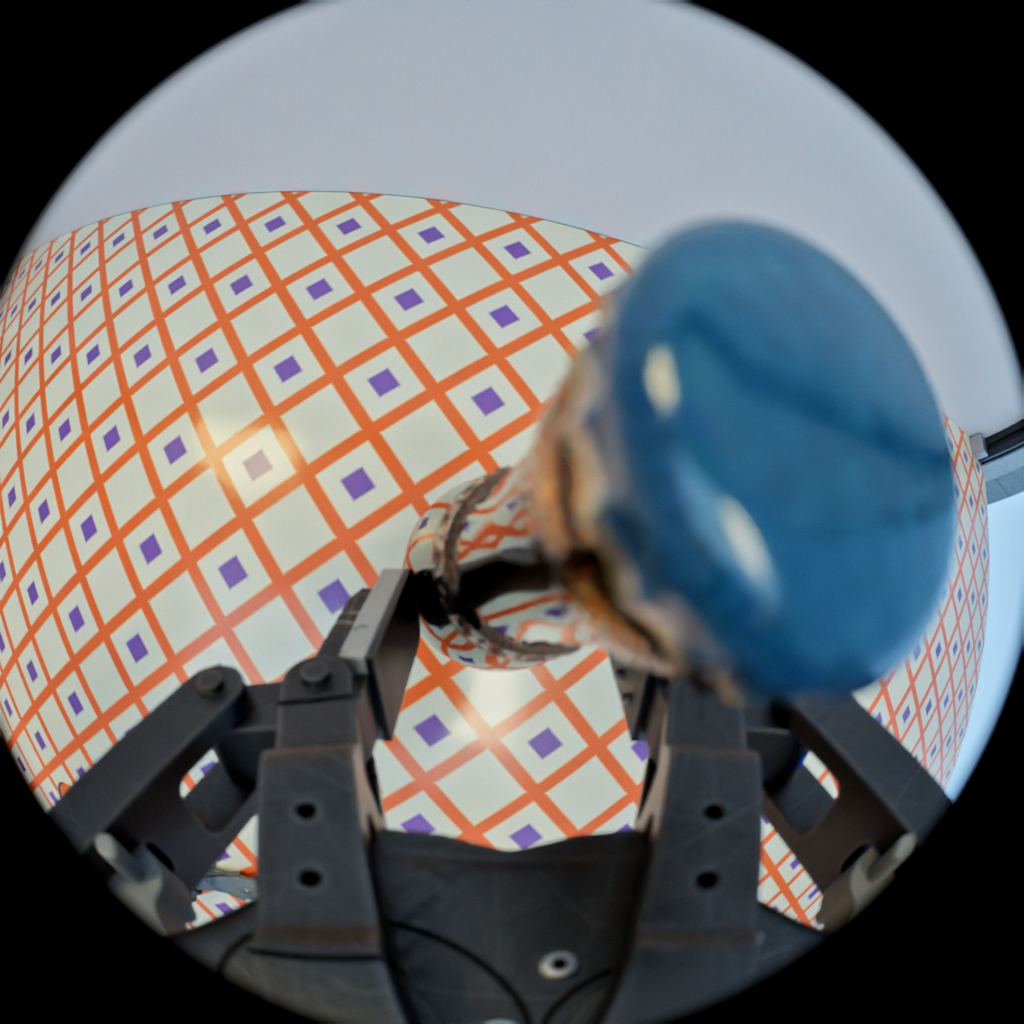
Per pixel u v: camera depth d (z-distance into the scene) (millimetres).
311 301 262
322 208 279
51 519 208
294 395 249
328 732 57
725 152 196
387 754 219
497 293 280
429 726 225
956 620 299
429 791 217
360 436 250
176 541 223
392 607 90
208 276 257
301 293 263
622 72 158
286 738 54
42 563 200
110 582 210
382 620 86
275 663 220
